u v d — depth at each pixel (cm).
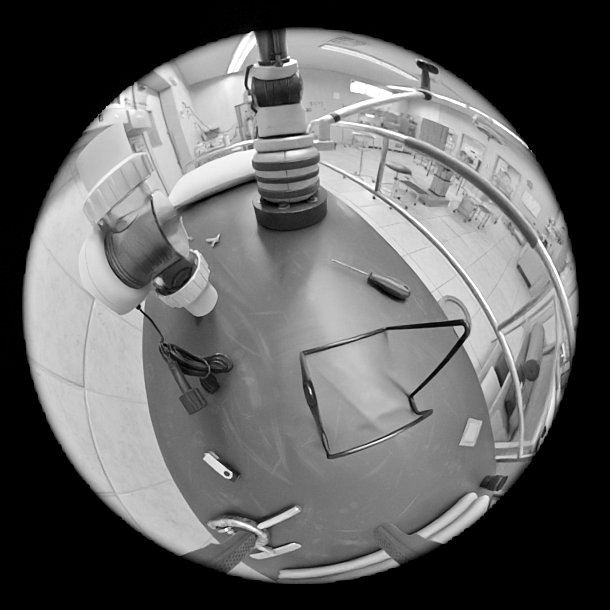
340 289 27.3
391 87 159.6
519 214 6.0
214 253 33.5
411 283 27.4
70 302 10.9
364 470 14.5
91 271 7.8
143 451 15.8
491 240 159.7
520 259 116.0
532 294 95.7
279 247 32.9
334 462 15.6
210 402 19.9
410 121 275.0
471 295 112.8
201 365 16.1
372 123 324.9
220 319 26.0
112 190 5.5
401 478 12.6
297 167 24.2
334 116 21.0
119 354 23.7
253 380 21.5
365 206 176.7
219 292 28.5
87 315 15.9
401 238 148.0
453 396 17.3
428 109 181.5
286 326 25.0
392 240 146.3
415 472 12.6
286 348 23.5
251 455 16.2
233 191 49.3
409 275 28.2
